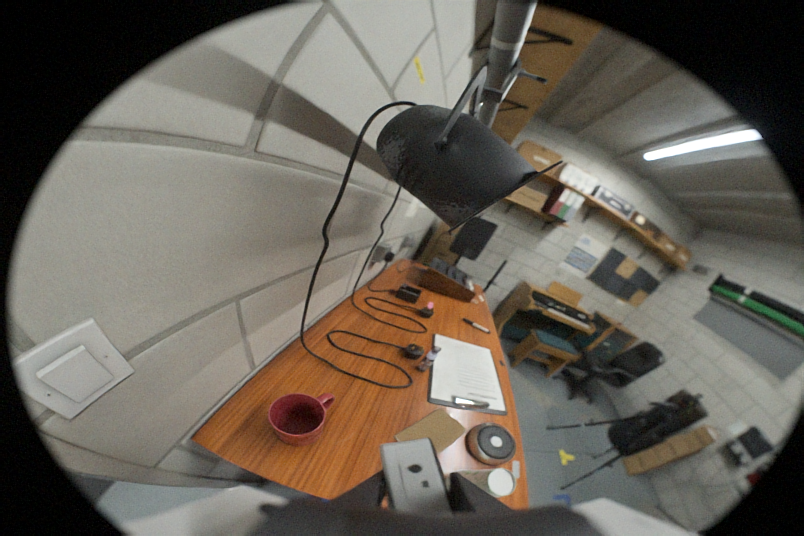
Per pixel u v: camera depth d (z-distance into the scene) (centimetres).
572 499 78.1
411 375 50.9
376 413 37.8
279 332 40.8
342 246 49.6
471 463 32.1
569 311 215.5
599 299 239.7
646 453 97.9
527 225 209.0
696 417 79.3
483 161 15.2
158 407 14.2
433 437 35.8
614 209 152.3
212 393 24.6
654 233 151.9
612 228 185.4
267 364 38.6
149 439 12.1
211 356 22.9
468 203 18.5
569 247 212.1
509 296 263.9
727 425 60.0
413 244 123.9
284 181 20.5
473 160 15.2
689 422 83.2
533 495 81.7
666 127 56.5
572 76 57.4
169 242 11.7
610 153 134.9
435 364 57.0
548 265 230.3
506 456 33.2
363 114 21.8
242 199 16.7
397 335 64.3
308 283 43.5
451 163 15.8
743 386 63.4
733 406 64.1
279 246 27.9
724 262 110.6
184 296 15.8
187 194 10.8
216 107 6.8
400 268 124.5
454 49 19.2
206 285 18.3
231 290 22.7
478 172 15.8
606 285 222.3
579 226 195.2
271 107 10.7
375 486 8.1
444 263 126.7
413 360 56.3
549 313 205.2
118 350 9.4
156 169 7.0
